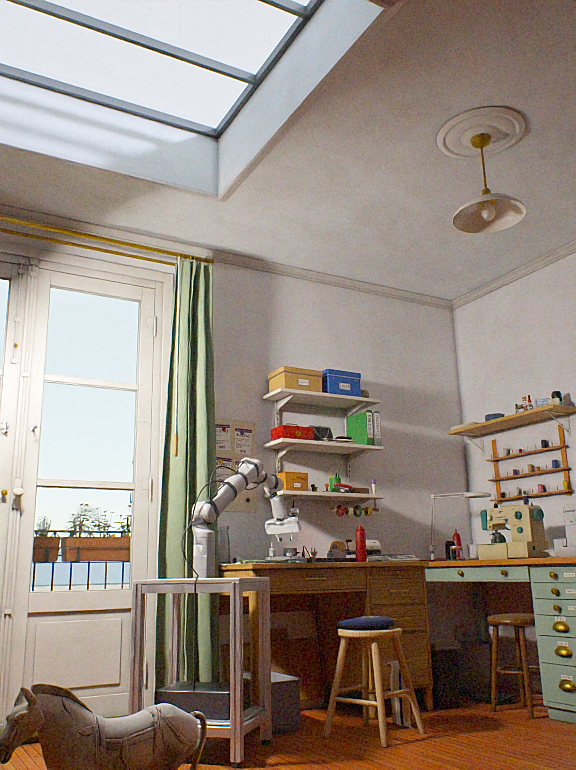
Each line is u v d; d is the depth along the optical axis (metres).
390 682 3.398
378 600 3.593
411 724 3.318
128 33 2.968
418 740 3.005
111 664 3.440
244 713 2.878
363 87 2.818
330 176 3.449
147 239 4.030
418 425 4.724
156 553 3.666
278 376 4.074
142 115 3.460
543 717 3.414
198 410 3.694
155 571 3.641
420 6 2.419
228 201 3.661
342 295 4.666
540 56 2.667
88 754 1.810
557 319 4.292
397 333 4.823
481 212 3.114
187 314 3.779
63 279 3.768
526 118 3.034
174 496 3.540
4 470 3.402
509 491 4.482
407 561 3.713
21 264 3.663
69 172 3.369
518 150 3.266
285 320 4.397
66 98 3.296
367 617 3.211
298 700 3.272
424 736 3.075
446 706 3.685
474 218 3.137
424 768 2.581
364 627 3.122
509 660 4.340
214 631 3.510
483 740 2.982
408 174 3.445
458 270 4.566
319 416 4.354
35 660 3.281
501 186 3.571
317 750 2.872
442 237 4.107
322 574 3.471
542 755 2.725
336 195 3.624
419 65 2.702
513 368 4.562
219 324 4.161
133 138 3.420
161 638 3.378
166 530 3.506
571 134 3.153
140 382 3.844
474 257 4.380
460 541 4.490
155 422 3.830
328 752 2.837
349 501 4.302
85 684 3.362
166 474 3.587
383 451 4.531
